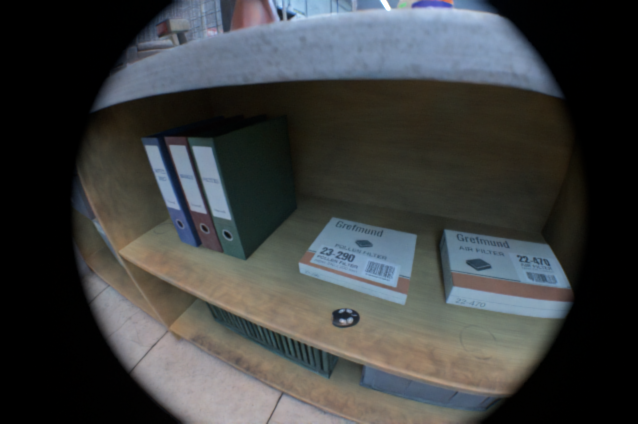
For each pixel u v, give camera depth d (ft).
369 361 1.199
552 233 1.889
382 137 2.276
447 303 1.498
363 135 2.336
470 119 1.903
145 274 2.337
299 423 2.090
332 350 1.273
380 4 14.683
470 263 1.570
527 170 1.905
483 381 1.040
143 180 2.187
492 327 1.310
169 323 2.696
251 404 2.240
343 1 13.752
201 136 1.564
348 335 1.339
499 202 2.144
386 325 1.386
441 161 2.177
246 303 1.550
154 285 2.458
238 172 1.669
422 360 1.183
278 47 0.487
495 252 1.652
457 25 0.354
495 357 1.144
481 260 1.589
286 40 0.474
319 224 2.367
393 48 0.413
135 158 2.066
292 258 1.936
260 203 1.986
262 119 2.168
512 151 1.886
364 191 2.651
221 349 2.491
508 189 2.052
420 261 1.862
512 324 1.307
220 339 2.600
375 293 1.559
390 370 1.167
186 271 1.812
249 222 1.887
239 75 0.555
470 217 2.334
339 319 1.393
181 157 1.588
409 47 0.402
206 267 1.855
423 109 2.012
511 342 1.204
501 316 1.369
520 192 2.019
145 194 2.232
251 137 1.735
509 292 1.324
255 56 0.516
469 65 0.380
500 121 1.814
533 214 2.059
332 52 0.455
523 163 1.893
